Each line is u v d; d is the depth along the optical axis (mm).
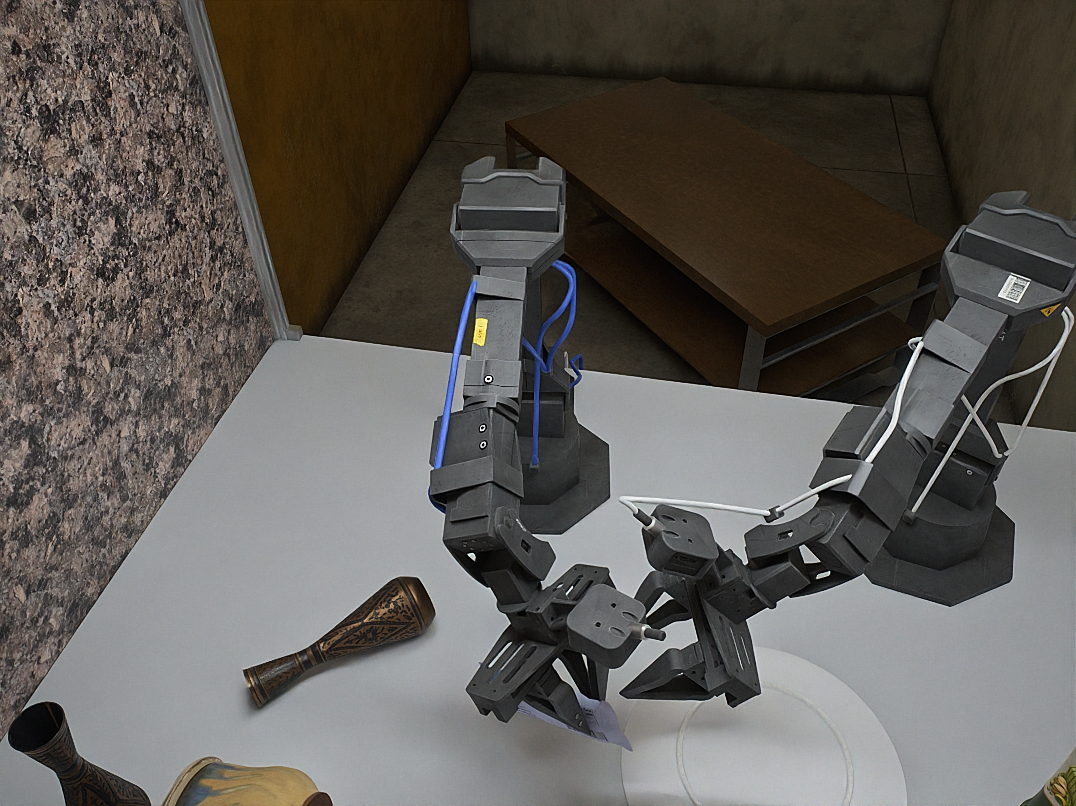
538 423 1090
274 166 2359
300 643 996
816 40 3791
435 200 3321
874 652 974
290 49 2375
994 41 2982
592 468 1166
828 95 3894
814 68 3869
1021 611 1008
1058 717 916
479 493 687
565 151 2651
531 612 695
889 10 3661
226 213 1207
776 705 910
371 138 3013
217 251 1198
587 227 2868
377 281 2955
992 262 772
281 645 995
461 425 728
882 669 959
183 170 1100
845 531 673
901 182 3349
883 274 2172
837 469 686
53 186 892
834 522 675
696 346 2428
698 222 2357
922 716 920
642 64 3994
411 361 1343
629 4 3832
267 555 1086
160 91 1037
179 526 1121
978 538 1022
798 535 685
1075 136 2233
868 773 858
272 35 2271
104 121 952
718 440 1211
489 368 745
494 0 3925
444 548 1088
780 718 899
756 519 1111
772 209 2396
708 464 1180
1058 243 751
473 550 706
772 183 2494
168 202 1079
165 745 913
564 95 3945
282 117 2373
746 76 3945
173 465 1162
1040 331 2316
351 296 2898
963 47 3354
